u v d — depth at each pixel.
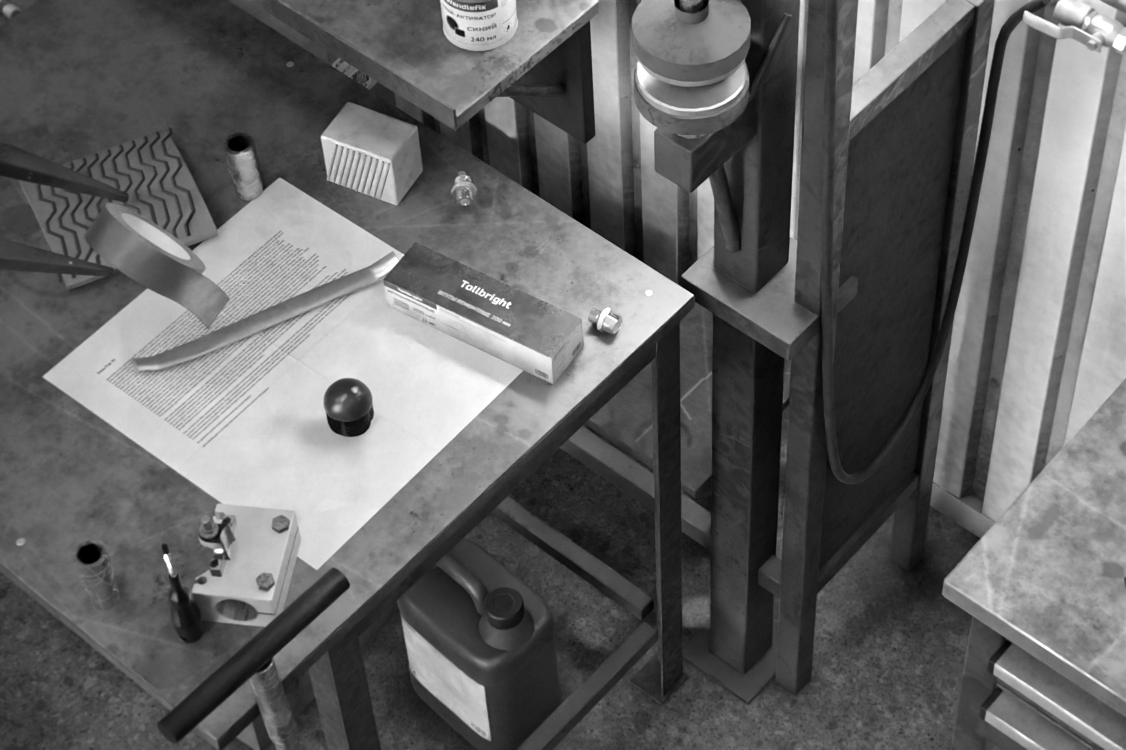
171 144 2.735
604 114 3.341
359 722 2.525
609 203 3.479
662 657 3.131
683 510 3.118
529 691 3.066
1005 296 3.010
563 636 3.271
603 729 3.180
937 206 2.732
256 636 2.248
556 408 2.522
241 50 2.867
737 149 2.413
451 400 2.530
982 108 2.788
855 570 3.333
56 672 3.246
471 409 2.522
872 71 2.453
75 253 2.635
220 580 2.332
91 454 2.492
